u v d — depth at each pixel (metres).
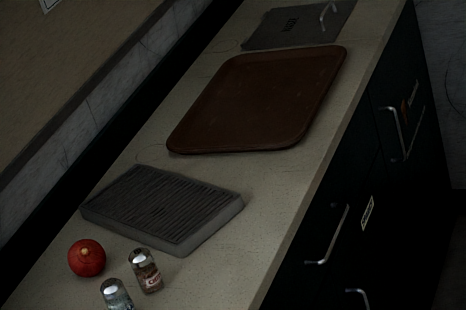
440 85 2.804
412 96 2.453
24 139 1.769
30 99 1.792
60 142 1.876
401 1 2.363
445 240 2.731
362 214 2.023
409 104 2.420
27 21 1.791
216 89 2.157
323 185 1.812
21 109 1.765
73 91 1.925
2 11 1.721
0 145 1.702
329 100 1.980
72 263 1.606
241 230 1.647
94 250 1.605
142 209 1.739
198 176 1.854
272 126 1.930
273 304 1.569
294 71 2.129
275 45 2.297
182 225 1.655
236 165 1.850
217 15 2.491
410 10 2.485
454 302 2.681
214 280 1.540
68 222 1.837
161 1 2.276
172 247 1.611
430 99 2.634
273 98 2.040
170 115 2.130
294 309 1.652
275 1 2.577
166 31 2.293
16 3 1.760
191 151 1.908
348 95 1.976
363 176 2.041
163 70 2.217
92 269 1.606
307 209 1.730
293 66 2.154
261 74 2.164
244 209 1.703
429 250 2.550
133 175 1.863
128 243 1.710
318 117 1.928
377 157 2.141
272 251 1.566
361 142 2.039
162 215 1.701
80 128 1.943
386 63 2.246
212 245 1.631
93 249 1.605
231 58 2.246
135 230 1.683
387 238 2.187
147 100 2.144
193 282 1.551
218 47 2.401
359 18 2.316
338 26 2.293
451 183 2.994
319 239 1.779
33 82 1.802
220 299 1.491
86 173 1.908
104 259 1.625
